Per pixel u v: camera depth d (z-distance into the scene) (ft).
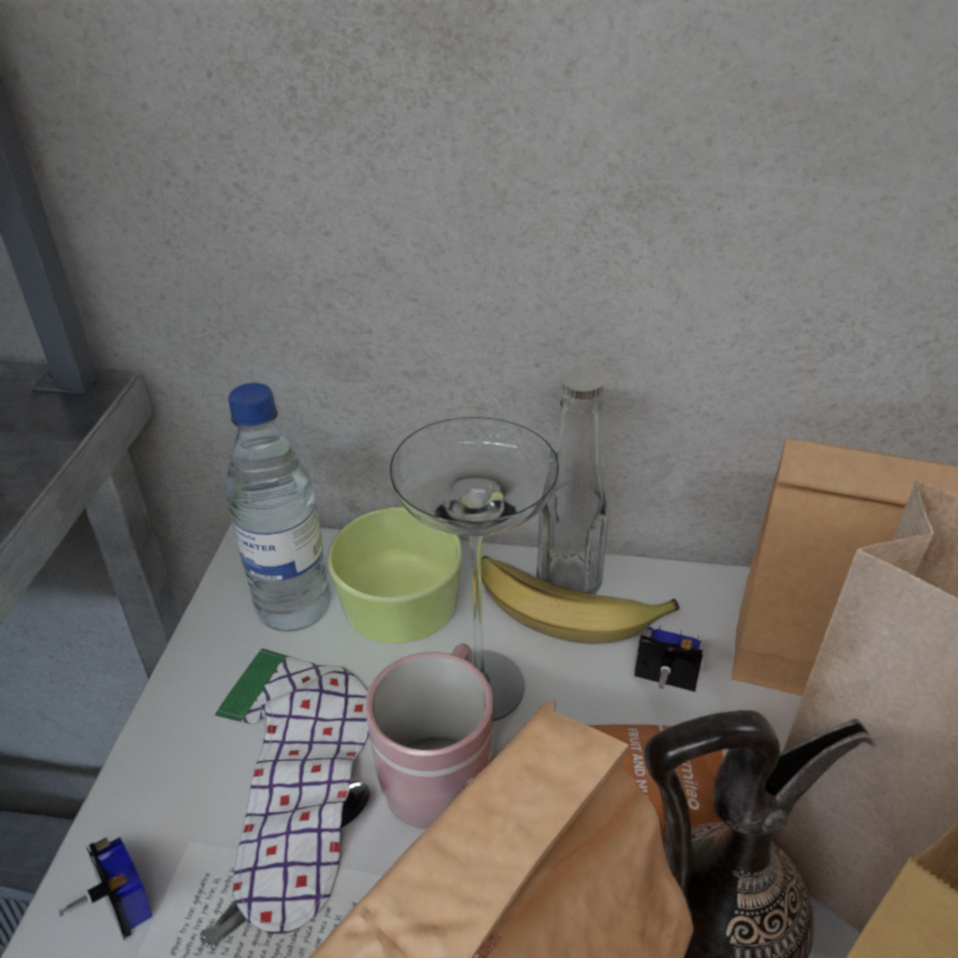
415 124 2.064
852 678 1.560
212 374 2.589
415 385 2.507
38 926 1.905
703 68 1.902
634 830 1.214
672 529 2.686
